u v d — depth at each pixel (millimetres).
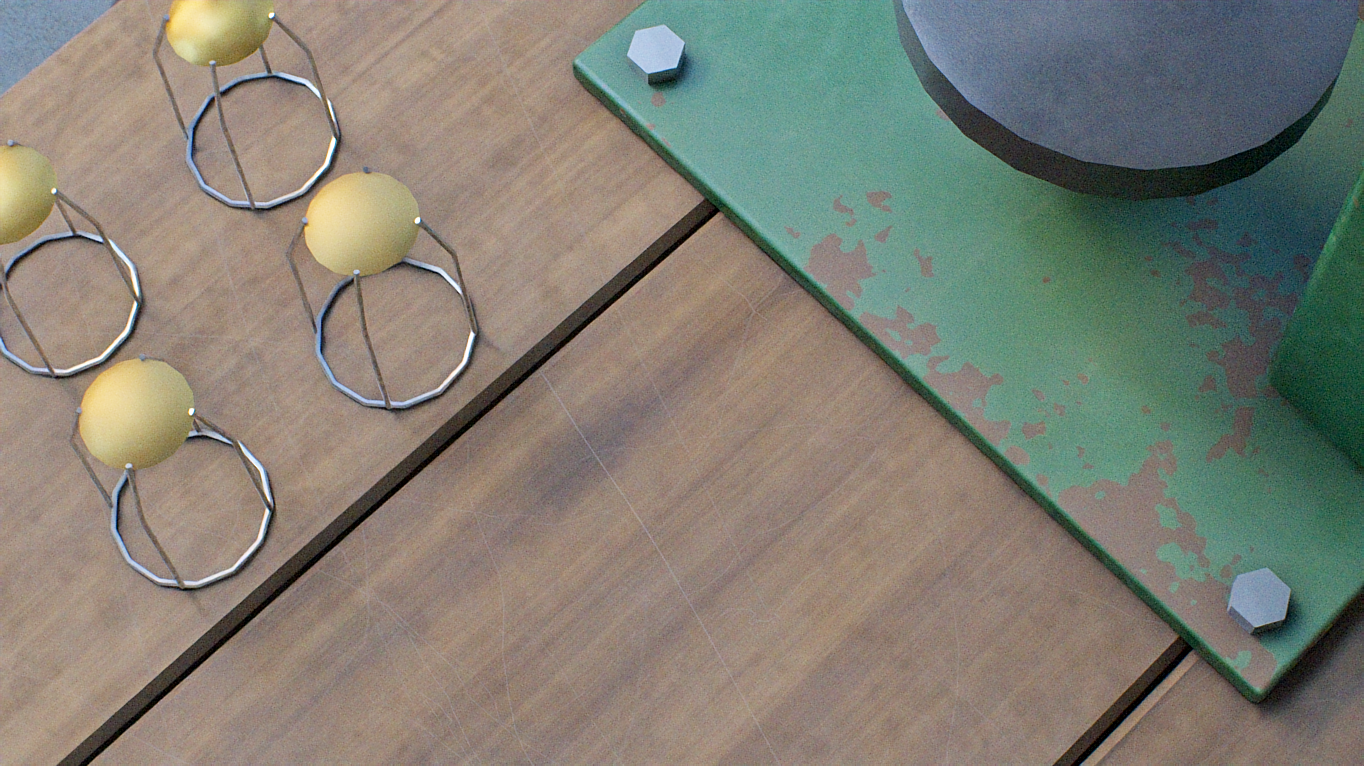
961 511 528
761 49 567
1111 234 546
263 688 513
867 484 531
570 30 580
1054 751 505
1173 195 483
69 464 535
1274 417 527
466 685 513
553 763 506
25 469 535
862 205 550
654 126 559
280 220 560
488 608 520
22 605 522
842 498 529
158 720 510
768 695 511
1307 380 512
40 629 519
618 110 564
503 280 552
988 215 548
